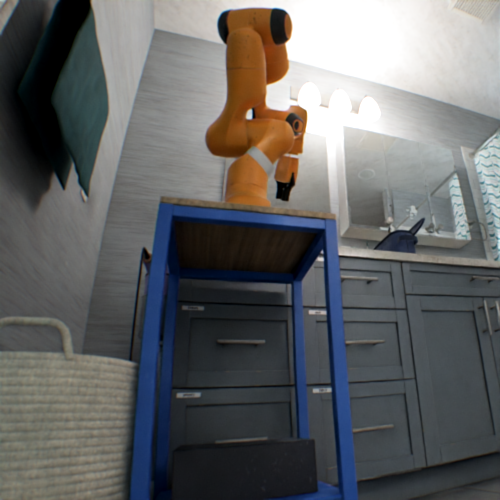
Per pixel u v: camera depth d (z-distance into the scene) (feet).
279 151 3.610
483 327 5.076
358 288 4.555
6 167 2.366
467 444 4.295
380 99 8.747
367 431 3.913
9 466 1.443
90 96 2.992
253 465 2.251
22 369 1.592
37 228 2.960
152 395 2.009
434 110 9.435
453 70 8.809
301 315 3.726
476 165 9.052
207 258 3.342
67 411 1.648
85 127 2.976
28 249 2.823
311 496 2.225
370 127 8.232
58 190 3.339
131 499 1.775
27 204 2.736
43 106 2.570
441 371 4.574
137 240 5.308
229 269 3.619
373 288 4.640
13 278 2.607
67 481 1.560
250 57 3.253
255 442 2.600
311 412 3.733
